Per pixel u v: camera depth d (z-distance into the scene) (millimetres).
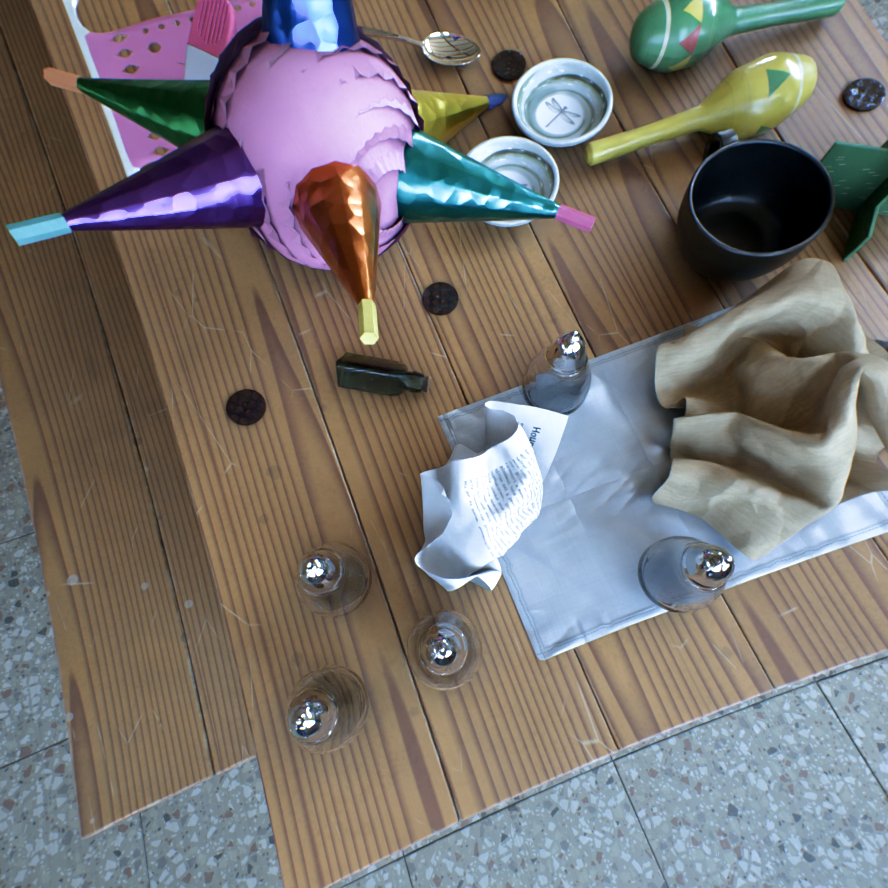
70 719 738
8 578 1240
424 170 482
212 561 497
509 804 1103
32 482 824
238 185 453
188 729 731
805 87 568
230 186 451
